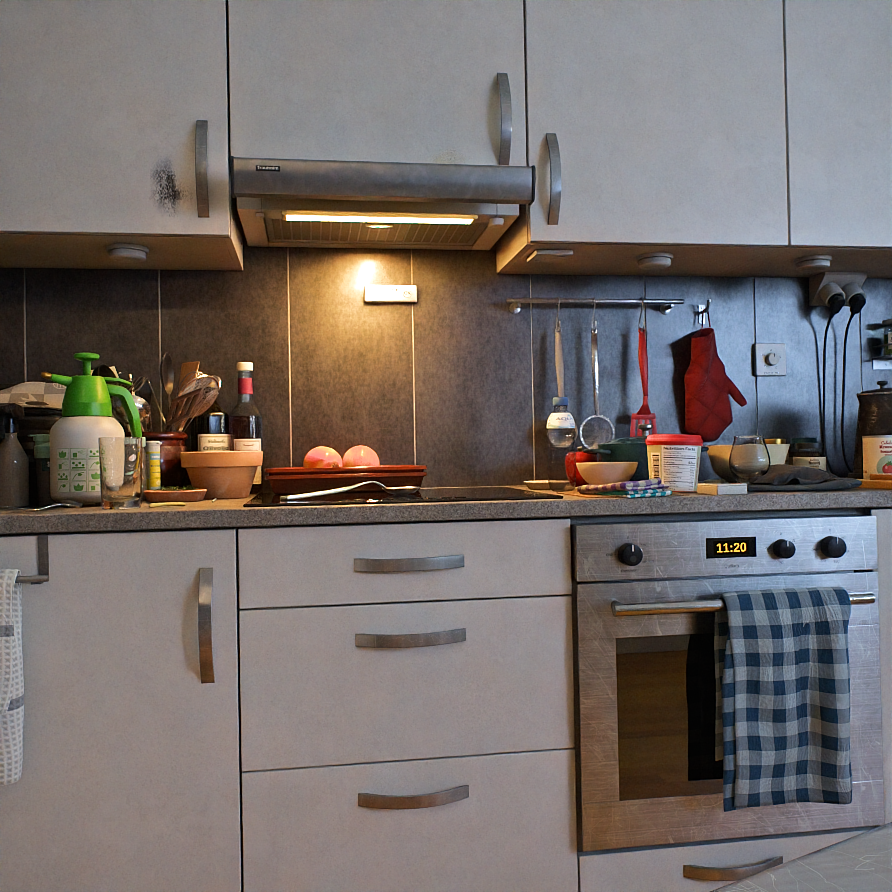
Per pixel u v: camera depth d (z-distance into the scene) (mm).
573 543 1593
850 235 1973
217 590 1500
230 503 1672
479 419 2180
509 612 1575
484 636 1568
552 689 1585
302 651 1519
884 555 1687
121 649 1475
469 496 1643
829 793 1544
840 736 1536
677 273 2231
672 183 1912
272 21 1788
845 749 1539
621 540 1586
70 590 1464
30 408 1771
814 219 1961
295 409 2113
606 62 1894
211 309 2087
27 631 1453
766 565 1627
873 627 1657
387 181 1697
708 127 1926
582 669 1571
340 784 1525
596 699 1574
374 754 1535
